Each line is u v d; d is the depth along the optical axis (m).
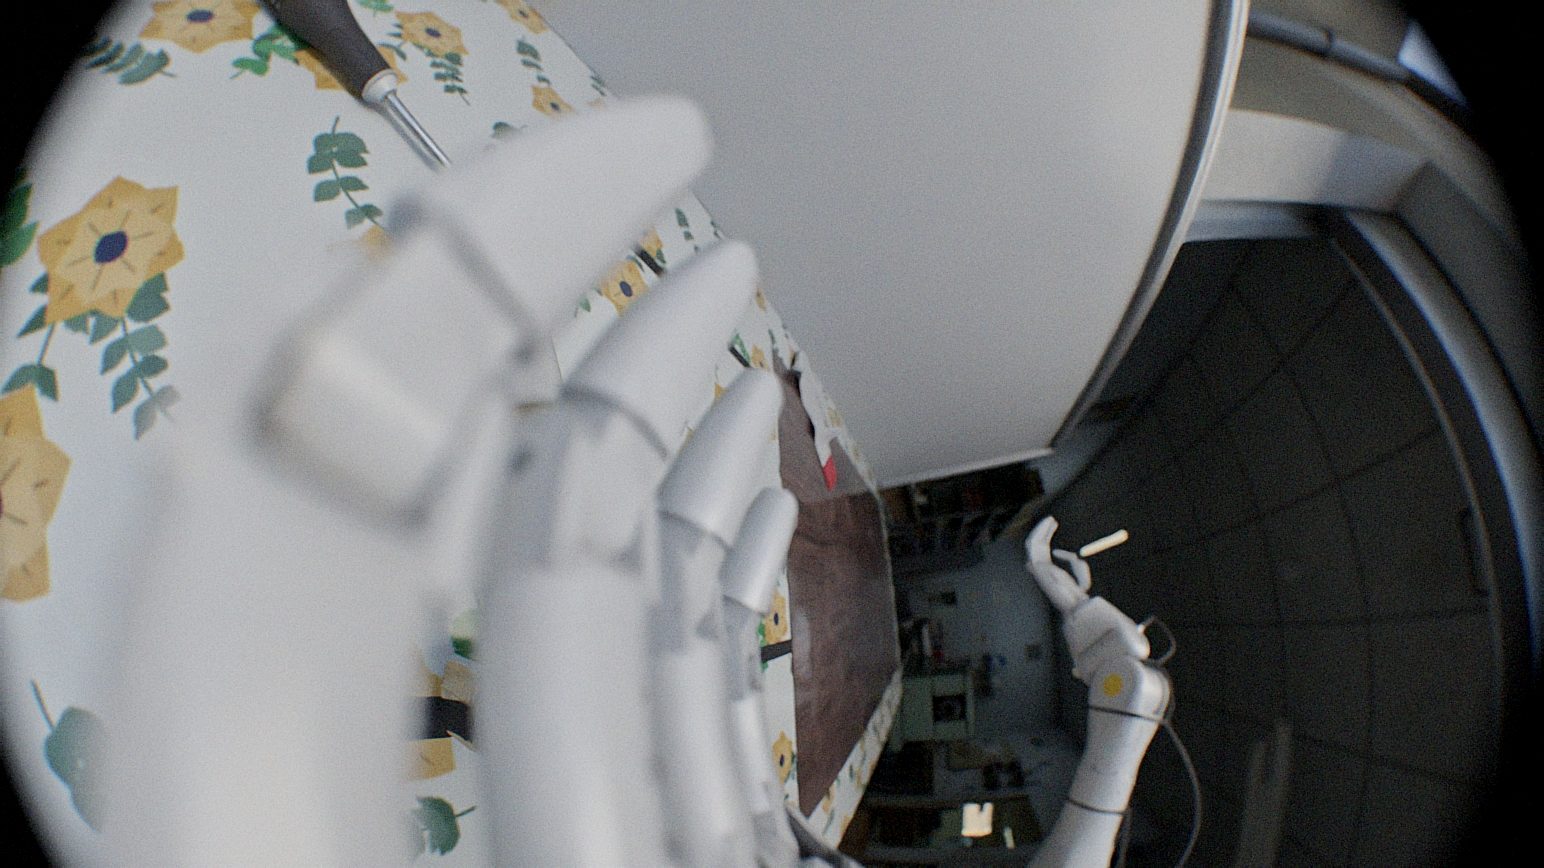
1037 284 0.384
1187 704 1.226
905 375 0.614
